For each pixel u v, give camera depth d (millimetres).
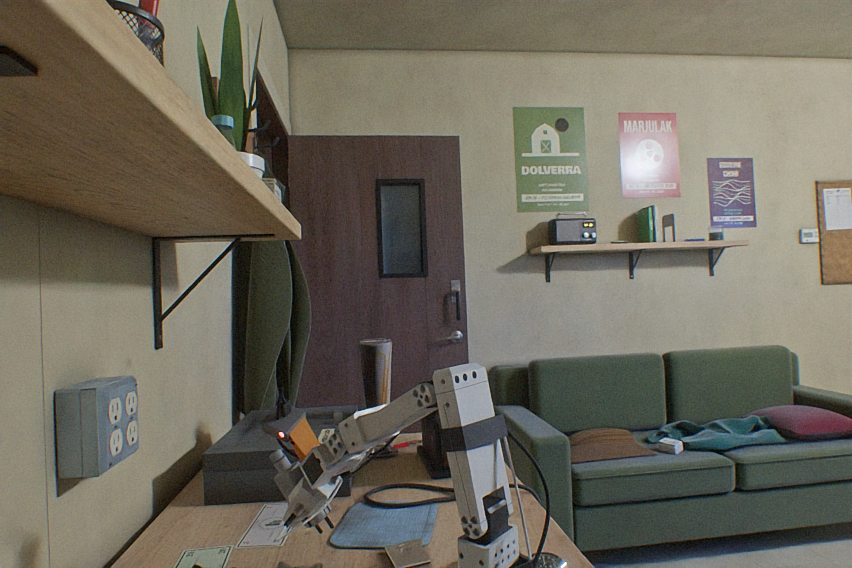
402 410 504
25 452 557
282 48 2715
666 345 3129
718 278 3177
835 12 2722
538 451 2150
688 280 3155
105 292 749
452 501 865
